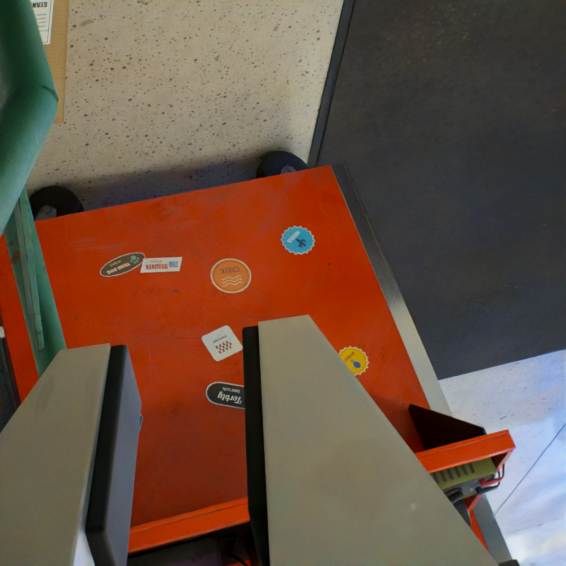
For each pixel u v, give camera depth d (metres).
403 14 2.335
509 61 2.586
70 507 0.113
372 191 2.878
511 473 5.416
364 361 2.222
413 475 0.110
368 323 2.267
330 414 0.120
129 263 2.272
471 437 1.918
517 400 4.565
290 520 0.107
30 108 0.555
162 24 2.153
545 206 3.231
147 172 2.531
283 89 2.430
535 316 3.882
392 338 2.257
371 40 2.374
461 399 4.359
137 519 2.013
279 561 0.102
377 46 2.396
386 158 2.769
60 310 2.203
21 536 0.110
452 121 2.721
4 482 0.118
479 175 2.973
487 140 2.841
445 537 0.102
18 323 2.179
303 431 0.118
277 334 0.135
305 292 2.287
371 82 2.495
